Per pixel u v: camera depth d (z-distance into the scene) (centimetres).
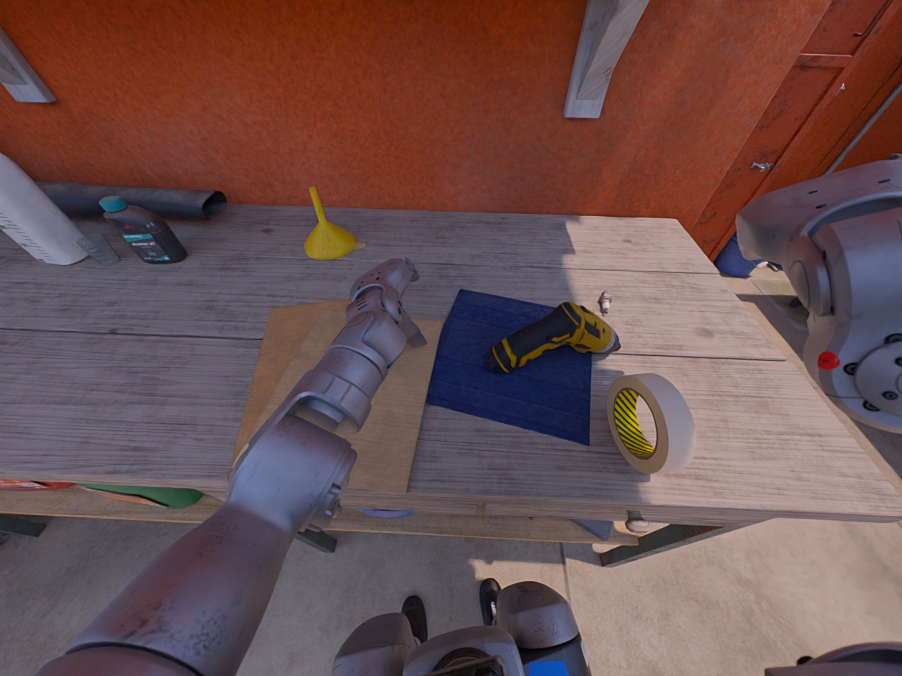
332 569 100.6
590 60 55.0
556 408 44.4
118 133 72.1
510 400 45.1
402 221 78.3
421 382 46.2
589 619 93.6
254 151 73.8
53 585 97.1
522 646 40.1
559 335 43.2
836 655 11.5
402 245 71.4
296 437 21.7
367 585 98.1
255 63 61.8
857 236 14.2
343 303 58.1
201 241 71.4
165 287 60.8
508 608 45.0
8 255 66.9
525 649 39.9
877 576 101.3
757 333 55.0
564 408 44.4
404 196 80.3
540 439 41.8
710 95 62.5
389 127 69.0
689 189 76.1
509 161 73.1
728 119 65.3
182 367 48.6
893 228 13.6
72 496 87.1
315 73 62.6
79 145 74.4
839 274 14.4
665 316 57.4
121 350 50.6
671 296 61.1
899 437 132.6
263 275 63.6
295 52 60.3
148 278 62.5
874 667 10.8
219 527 17.6
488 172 75.1
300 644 89.3
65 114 69.7
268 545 18.2
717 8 53.7
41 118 70.5
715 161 71.3
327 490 21.0
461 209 82.2
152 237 60.7
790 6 53.2
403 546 104.9
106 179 80.2
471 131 68.9
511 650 34.6
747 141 157.9
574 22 55.7
